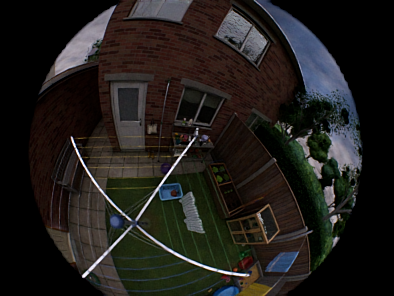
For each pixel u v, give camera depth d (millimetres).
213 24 703
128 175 2166
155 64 1197
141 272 761
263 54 1265
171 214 1978
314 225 591
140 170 2402
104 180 1761
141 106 1838
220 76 1707
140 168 2438
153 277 764
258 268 1092
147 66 1174
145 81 1435
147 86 1532
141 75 1264
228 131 2983
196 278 974
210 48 1157
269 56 1236
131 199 1832
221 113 2588
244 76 1764
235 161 2733
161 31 699
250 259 1377
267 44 992
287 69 1476
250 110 2753
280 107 2911
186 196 959
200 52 1207
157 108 1944
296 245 646
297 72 1429
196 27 751
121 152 2478
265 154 1872
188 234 1769
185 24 670
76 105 1146
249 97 2322
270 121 3547
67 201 746
